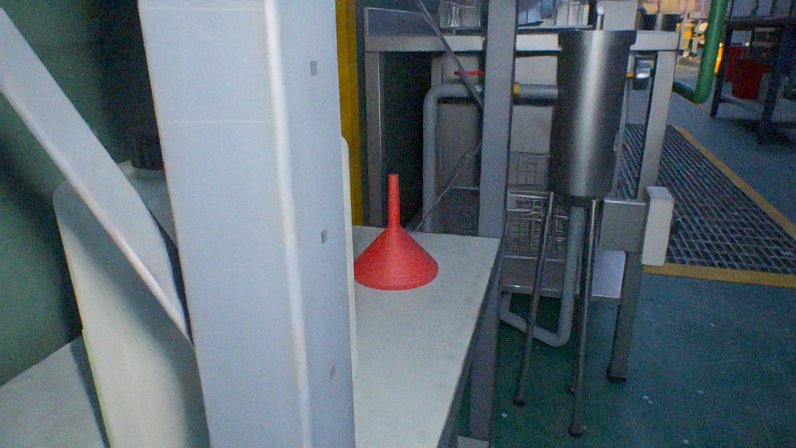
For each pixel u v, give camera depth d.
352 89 1.207
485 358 0.926
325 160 0.162
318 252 0.163
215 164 0.145
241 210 0.147
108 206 0.181
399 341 0.570
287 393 0.165
